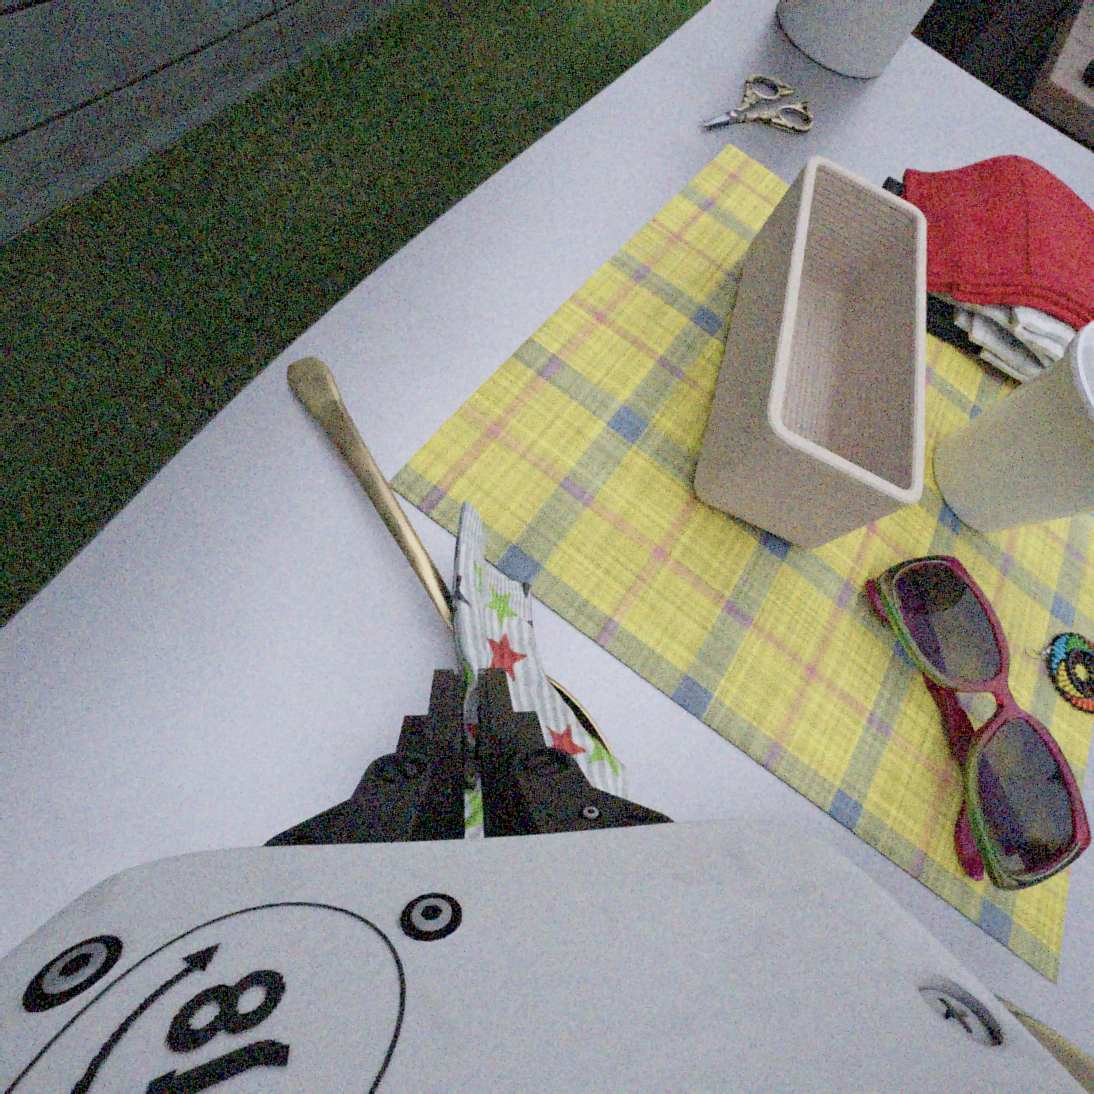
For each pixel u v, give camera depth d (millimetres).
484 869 58
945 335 321
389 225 1358
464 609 149
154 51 1183
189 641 186
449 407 237
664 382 263
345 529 211
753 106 366
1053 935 216
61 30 1045
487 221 276
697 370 270
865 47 395
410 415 232
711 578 235
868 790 220
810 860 59
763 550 245
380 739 190
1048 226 310
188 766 174
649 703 214
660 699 216
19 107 1054
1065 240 314
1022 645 263
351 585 205
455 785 102
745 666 226
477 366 246
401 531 189
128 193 1254
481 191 282
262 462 212
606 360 260
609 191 303
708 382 269
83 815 163
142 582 189
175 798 170
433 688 123
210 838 169
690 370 269
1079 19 844
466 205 277
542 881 55
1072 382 206
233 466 209
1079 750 250
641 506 239
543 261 274
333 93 1496
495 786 97
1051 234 309
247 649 190
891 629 248
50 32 1034
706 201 317
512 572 218
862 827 214
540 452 237
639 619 223
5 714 167
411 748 110
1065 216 322
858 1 374
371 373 234
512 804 94
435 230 267
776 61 398
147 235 1219
